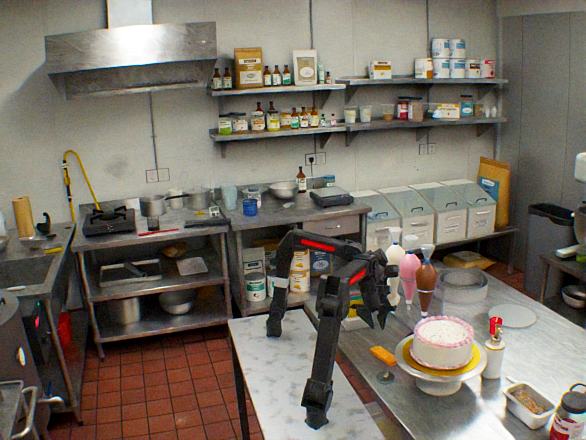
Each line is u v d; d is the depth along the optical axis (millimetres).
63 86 3211
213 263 3620
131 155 3611
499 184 4234
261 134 3609
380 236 3850
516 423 1291
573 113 3611
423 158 4437
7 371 1792
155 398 2854
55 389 2642
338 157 4163
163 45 2795
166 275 3423
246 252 3800
